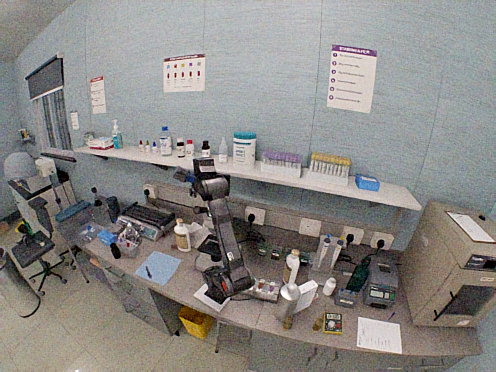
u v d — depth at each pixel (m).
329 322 0.692
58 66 1.311
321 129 0.929
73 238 1.230
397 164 0.859
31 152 2.310
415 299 0.691
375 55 0.698
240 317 0.759
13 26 0.863
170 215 1.270
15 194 1.709
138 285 1.014
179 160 1.065
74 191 2.051
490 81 0.499
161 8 0.883
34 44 1.359
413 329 0.628
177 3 0.849
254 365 1.017
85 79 1.285
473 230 0.534
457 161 0.724
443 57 0.572
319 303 0.820
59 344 1.010
